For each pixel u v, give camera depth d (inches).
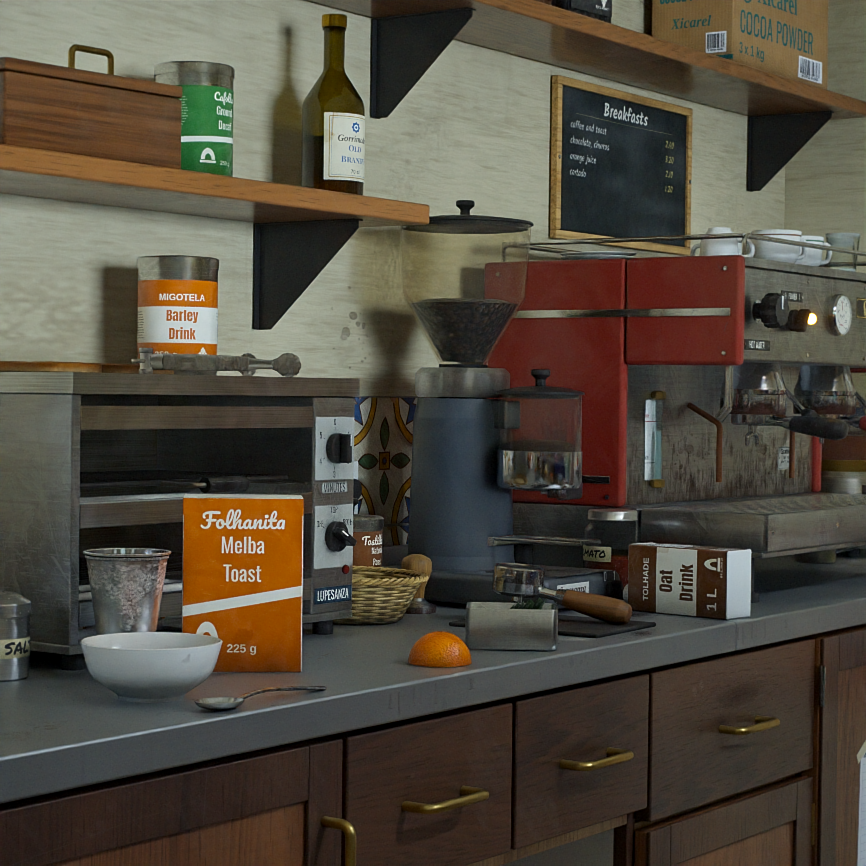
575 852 105.68
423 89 127.73
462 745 89.81
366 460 123.75
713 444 134.12
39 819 69.15
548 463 114.35
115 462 103.39
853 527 128.51
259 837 78.99
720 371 134.71
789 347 125.42
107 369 96.31
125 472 101.63
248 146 114.21
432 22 120.93
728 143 161.47
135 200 101.78
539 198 139.00
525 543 127.89
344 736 83.34
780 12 150.97
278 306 114.10
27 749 68.60
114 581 83.95
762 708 113.98
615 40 130.12
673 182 153.28
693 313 120.66
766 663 114.27
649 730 103.80
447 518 116.99
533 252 138.53
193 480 94.51
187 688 79.42
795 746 117.58
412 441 127.58
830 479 155.68
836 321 130.08
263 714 78.10
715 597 111.41
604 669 99.00
